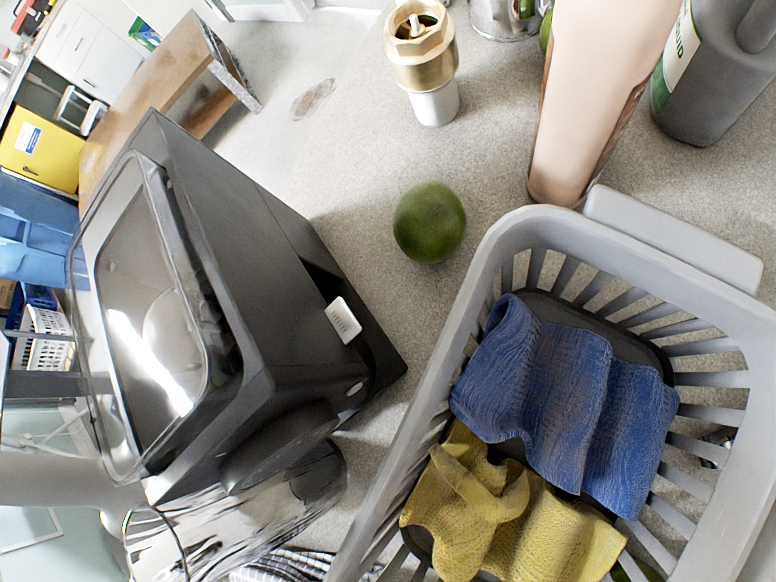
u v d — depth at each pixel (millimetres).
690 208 251
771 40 142
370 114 391
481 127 338
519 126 323
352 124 398
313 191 401
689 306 157
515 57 337
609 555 196
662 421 190
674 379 220
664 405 193
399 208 283
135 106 1533
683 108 227
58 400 1905
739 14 150
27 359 1922
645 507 226
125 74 2308
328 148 405
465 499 213
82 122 2384
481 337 265
